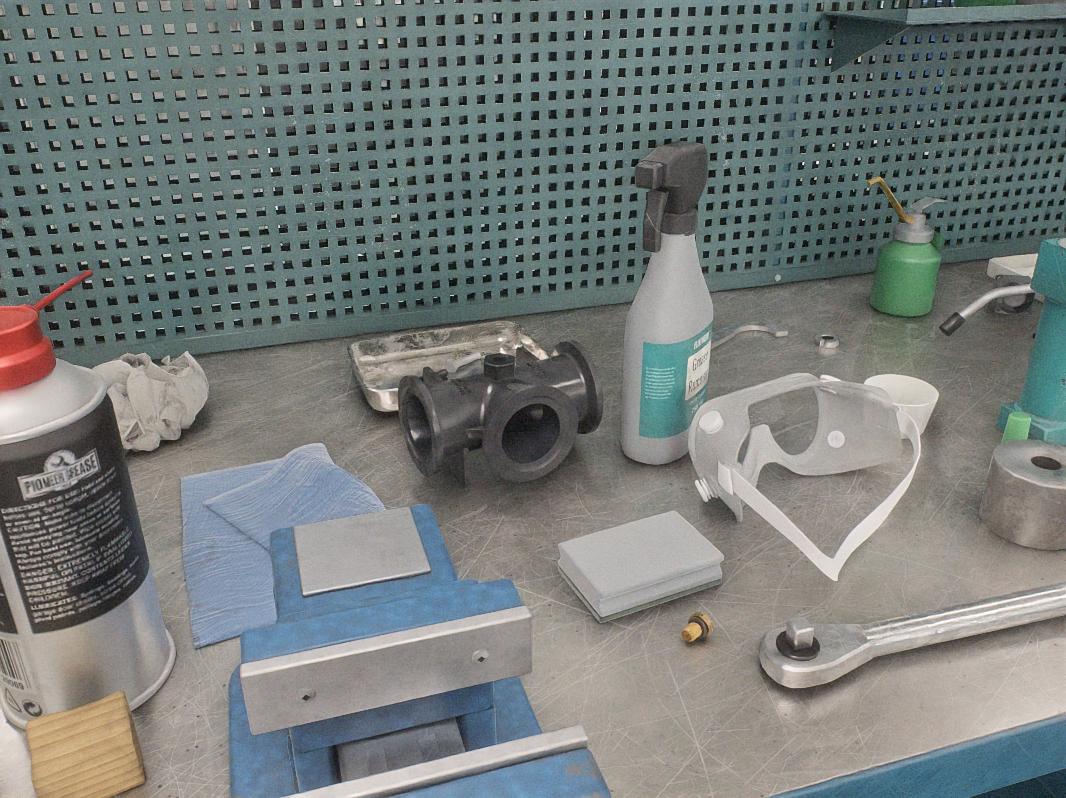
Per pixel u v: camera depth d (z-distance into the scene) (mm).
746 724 550
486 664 417
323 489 754
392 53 967
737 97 1102
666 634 621
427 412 737
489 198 1064
